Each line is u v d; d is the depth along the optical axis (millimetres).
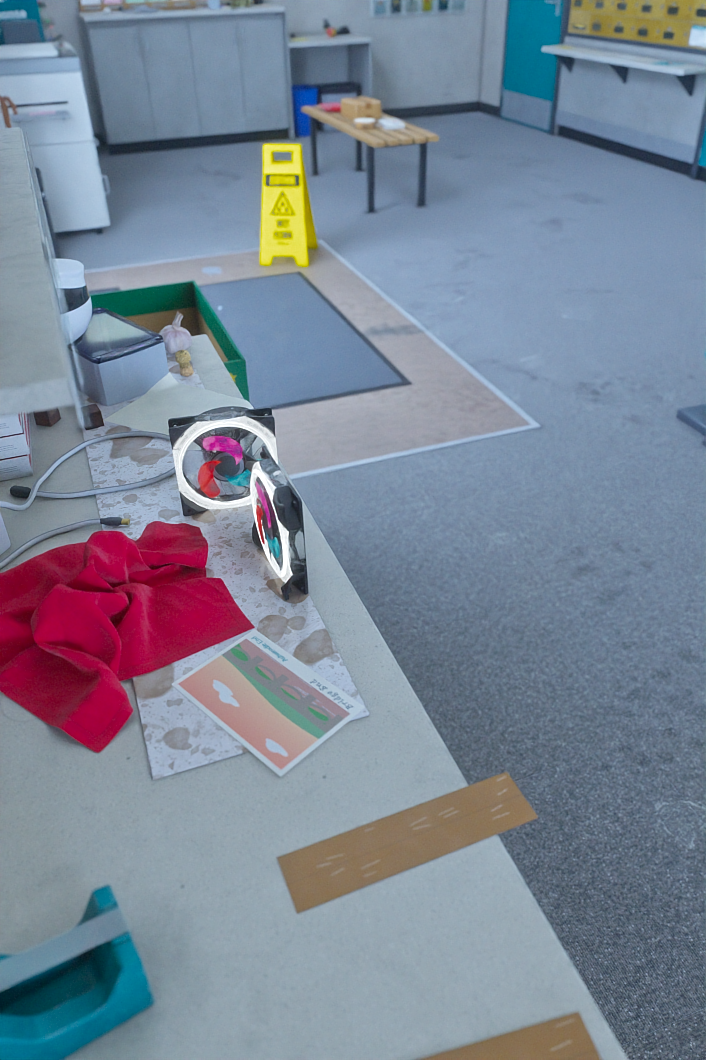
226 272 4388
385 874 602
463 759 1741
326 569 899
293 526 804
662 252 4505
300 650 793
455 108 8274
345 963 551
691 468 2671
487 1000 529
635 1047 1281
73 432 1170
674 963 1385
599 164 6295
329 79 7673
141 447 1125
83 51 6928
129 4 6775
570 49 6545
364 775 675
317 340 3589
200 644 801
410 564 2292
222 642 805
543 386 3186
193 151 7059
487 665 1965
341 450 2812
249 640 804
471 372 3297
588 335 3586
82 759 695
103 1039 515
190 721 723
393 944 560
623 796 1656
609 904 1472
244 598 858
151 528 943
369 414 3023
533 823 1611
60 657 786
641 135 6222
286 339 3606
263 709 731
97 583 800
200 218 5293
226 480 972
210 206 5535
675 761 1724
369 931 568
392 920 574
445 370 3319
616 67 6161
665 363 3333
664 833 1586
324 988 538
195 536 944
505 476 2657
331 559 914
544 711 1844
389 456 2771
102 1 6707
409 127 5291
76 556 917
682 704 1851
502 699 1876
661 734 1783
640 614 2101
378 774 675
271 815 646
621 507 2497
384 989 536
